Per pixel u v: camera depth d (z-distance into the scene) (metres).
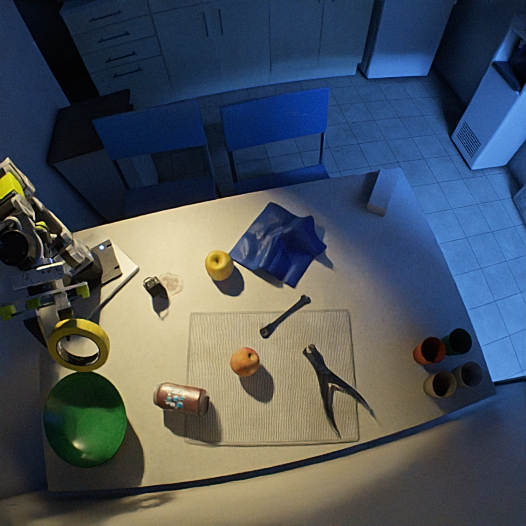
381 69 2.205
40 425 0.889
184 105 1.074
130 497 0.641
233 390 0.760
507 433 0.438
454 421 0.696
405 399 0.740
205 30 1.763
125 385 0.770
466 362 0.702
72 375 0.712
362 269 0.886
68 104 1.529
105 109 1.365
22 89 1.090
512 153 1.817
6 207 0.488
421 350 0.785
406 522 0.274
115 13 1.483
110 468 0.683
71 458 0.637
